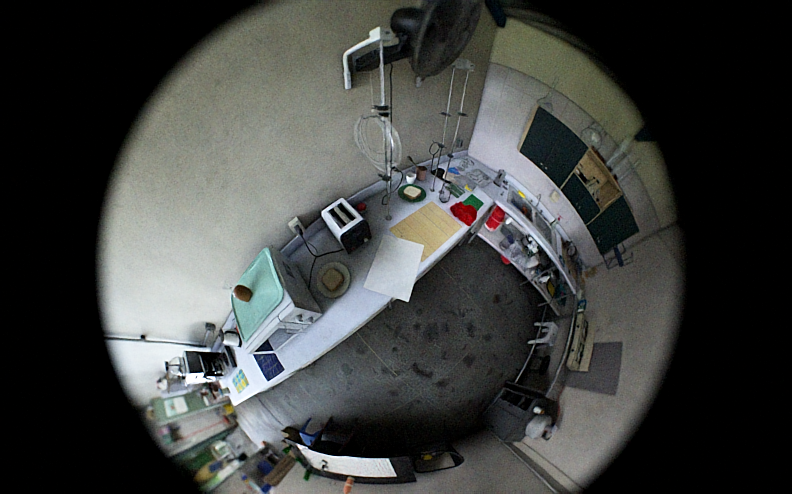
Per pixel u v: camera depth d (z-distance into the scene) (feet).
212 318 1.445
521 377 3.736
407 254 2.980
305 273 2.867
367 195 3.441
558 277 4.076
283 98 0.499
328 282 2.678
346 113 1.391
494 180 3.941
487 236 5.340
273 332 1.611
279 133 0.976
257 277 1.788
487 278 5.812
